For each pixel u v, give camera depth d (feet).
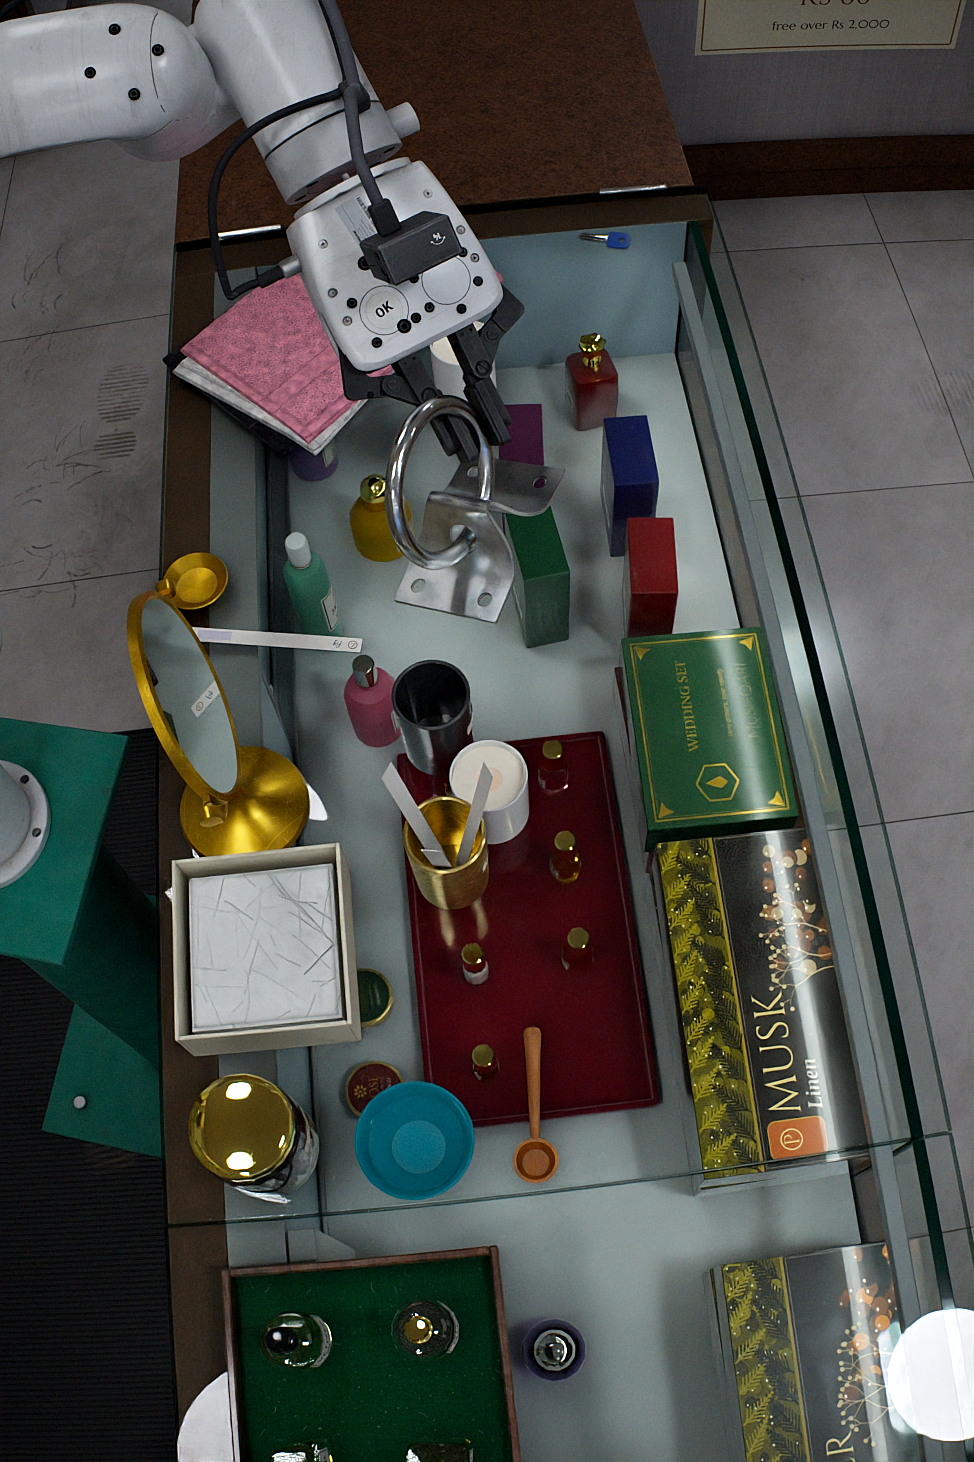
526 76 4.615
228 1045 2.999
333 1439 2.654
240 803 3.261
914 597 6.842
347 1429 2.663
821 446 7.304
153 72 2.041
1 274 8.279
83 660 6.900
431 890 3.098
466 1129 2.876
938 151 7.820
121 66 2.027
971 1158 5.561
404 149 4.449
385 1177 2.868
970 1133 5.611
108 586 7.100
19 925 3.592
